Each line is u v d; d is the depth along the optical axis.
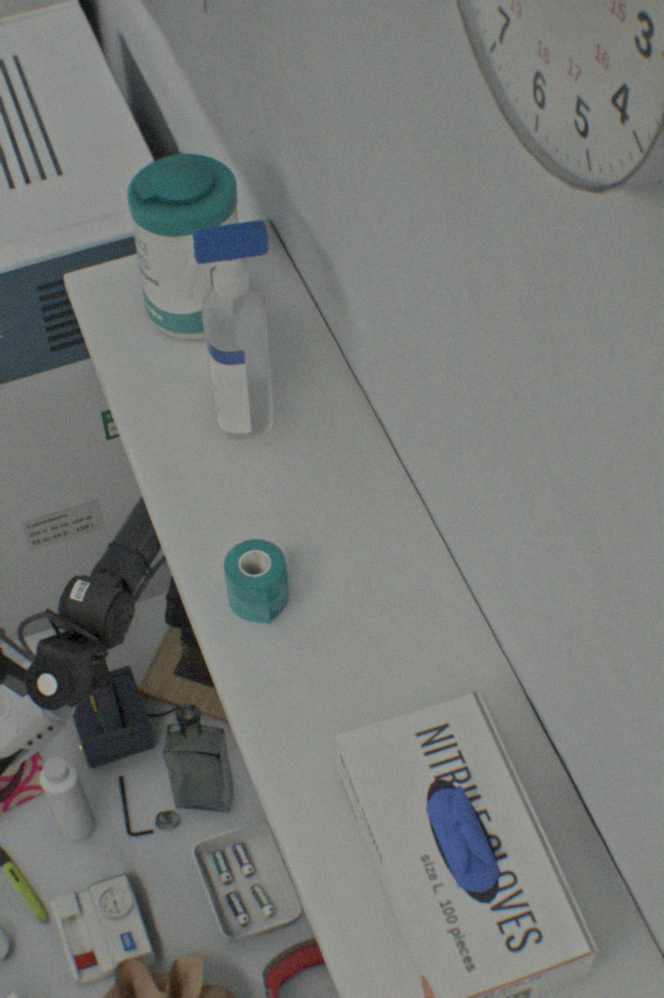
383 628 1.233
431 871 1.021
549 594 1.067
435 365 1.173
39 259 1.738
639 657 0.931
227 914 1.810
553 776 1.136
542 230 0.882
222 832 1.890
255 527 1.306
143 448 1.370
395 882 1.016
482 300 1.023
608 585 0.949
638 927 1.049
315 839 1.107
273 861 1.855
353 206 1.262
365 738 1.094
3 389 1.875
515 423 1.033
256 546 1.229
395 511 1.314
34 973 1.761
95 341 1.465
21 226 1.773
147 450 1.369
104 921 1.767
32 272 1.746
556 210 0.853
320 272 1.442
